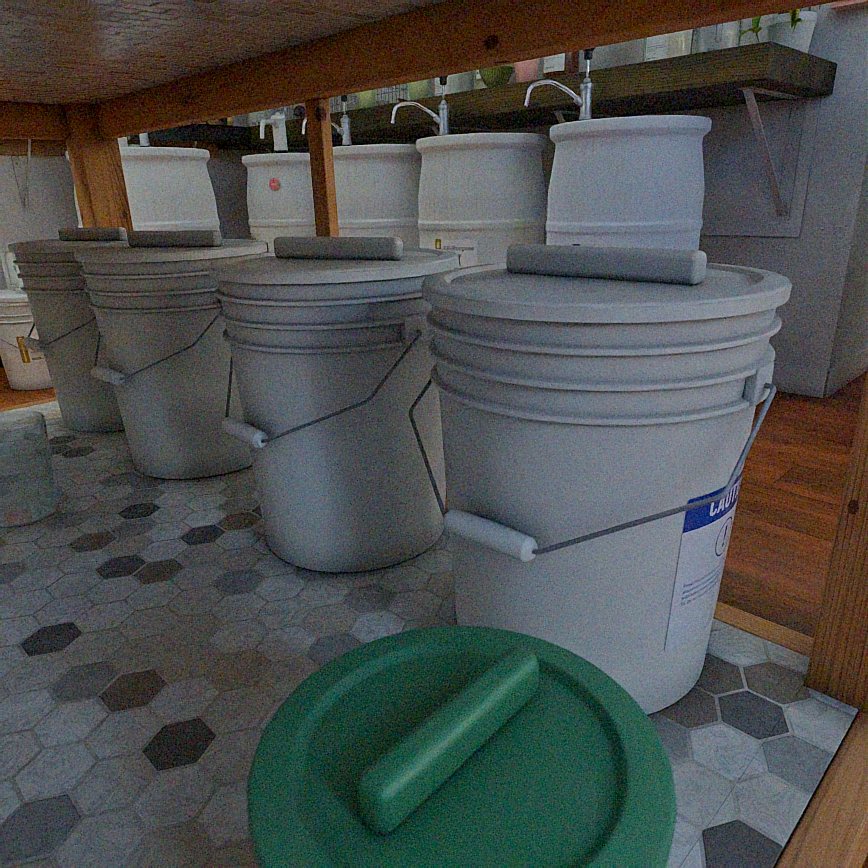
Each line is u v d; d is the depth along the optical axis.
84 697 0.656
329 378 0.754
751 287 0.493
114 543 0.949
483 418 0.541
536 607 0.574
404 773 0.278
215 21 0.839
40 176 3.022
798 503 1.538
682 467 0.513
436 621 0.755
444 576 0.843
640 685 0.592
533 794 0.296
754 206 2.261
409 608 0.780
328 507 0.819
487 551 0.589
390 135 3.007
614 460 0.503
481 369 0.523
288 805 0.291
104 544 0.947
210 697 0.651
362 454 0.795
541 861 0.267
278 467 0.821
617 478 0.509
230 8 0.784
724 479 0.544
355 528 0.831
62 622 0.774
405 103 2.295
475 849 0.273
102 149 1.551
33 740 0.605
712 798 0.528
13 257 2.574
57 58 1.026
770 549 1.349
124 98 1.406
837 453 1.812
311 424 0.757
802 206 2.161
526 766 0.311
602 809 0.289
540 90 2.139
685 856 0.483
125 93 1.379
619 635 0.567
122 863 0.490
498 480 0.550
